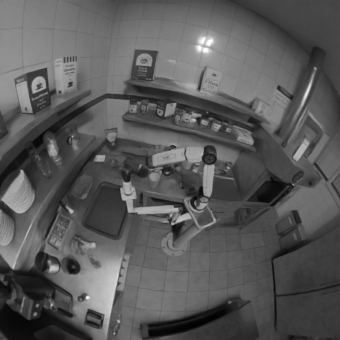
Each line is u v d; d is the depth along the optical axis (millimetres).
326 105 669
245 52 714
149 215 1581
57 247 486
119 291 754
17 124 206
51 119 525
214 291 985
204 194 744
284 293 576
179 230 1679
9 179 228
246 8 389
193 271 1222
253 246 1523
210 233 1695
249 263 1289
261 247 1495
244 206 1238
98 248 623
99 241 663
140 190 1069
